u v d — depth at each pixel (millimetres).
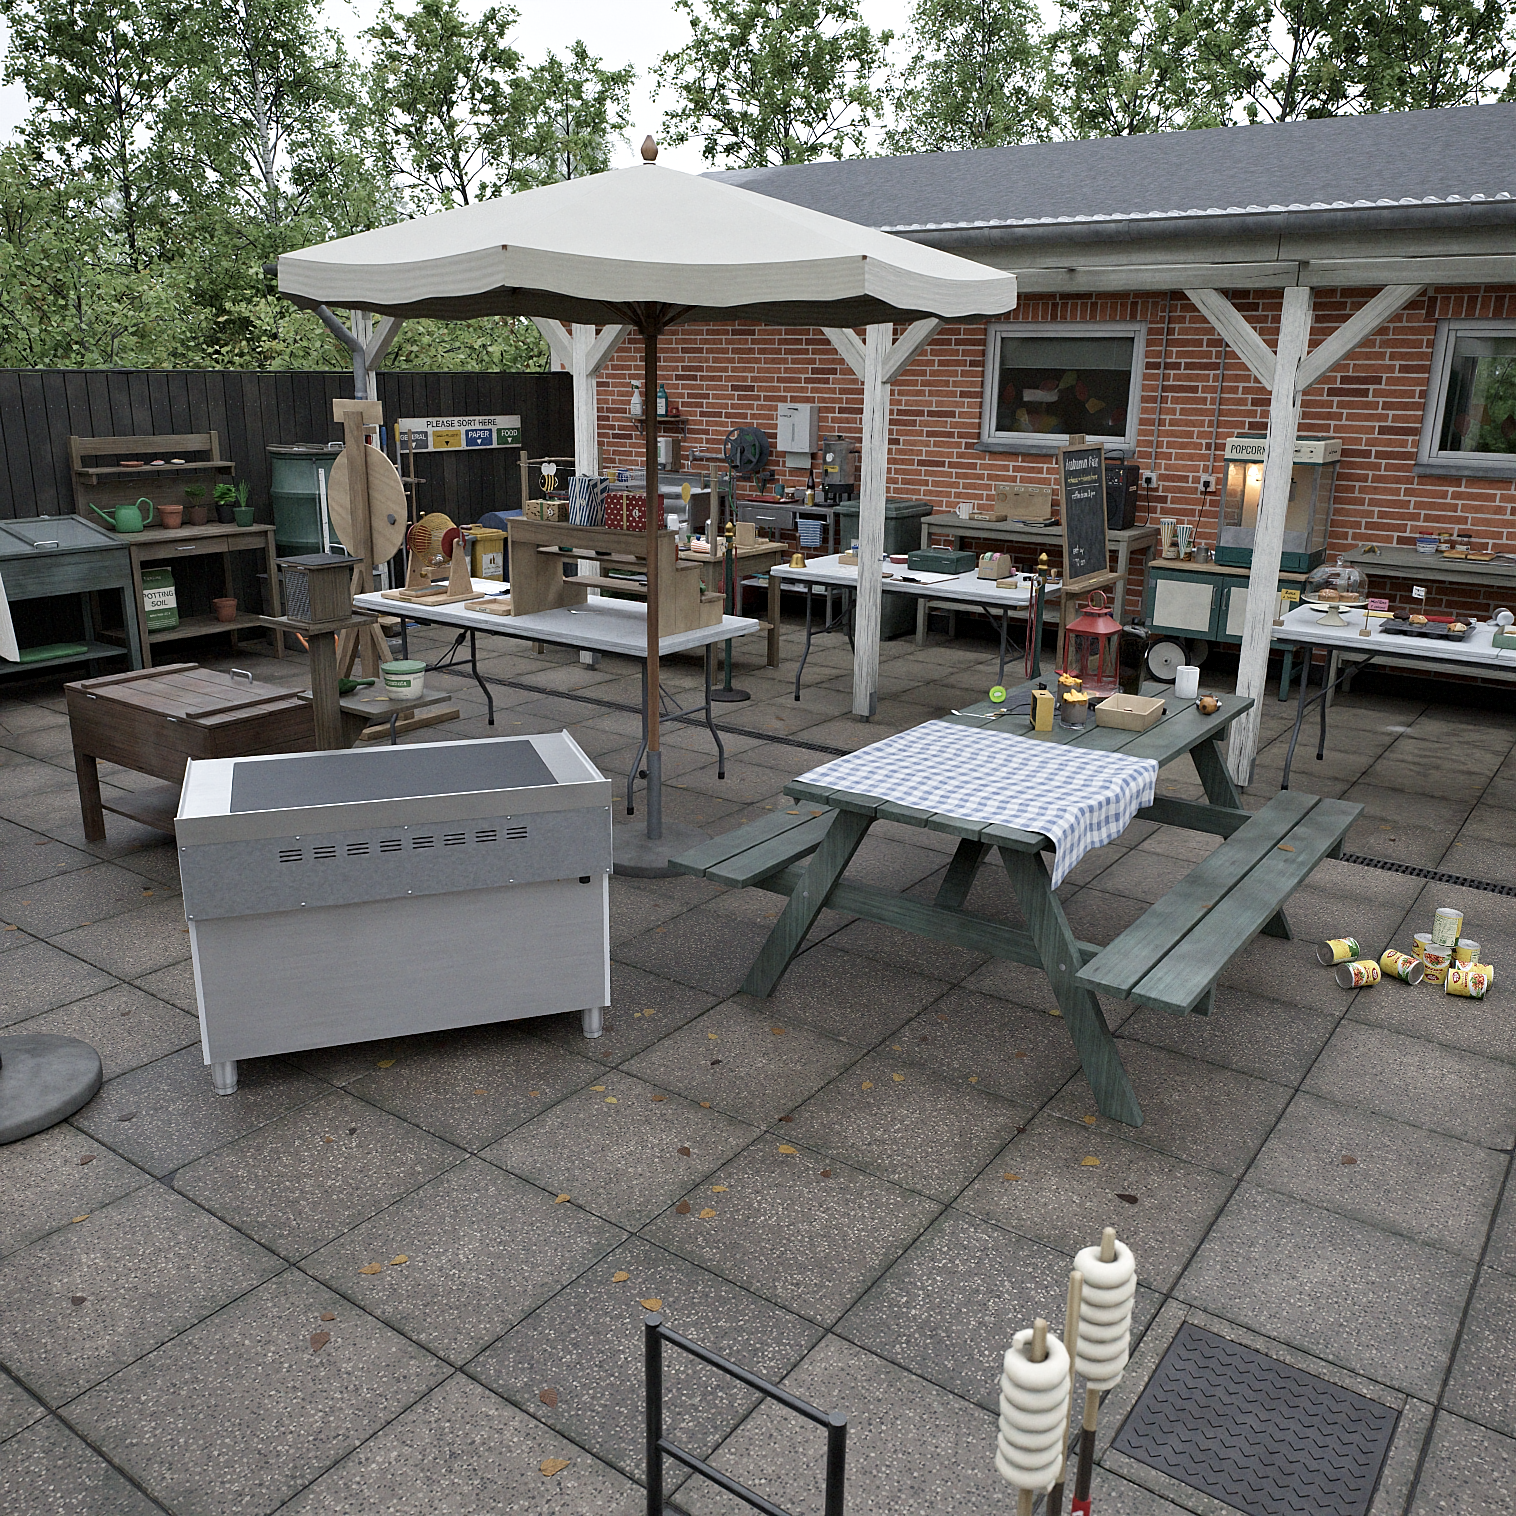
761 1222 2910
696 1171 3089
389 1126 3253
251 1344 2530
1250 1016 3873
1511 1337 2599
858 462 9481
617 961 4172
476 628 5799
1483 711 7422
